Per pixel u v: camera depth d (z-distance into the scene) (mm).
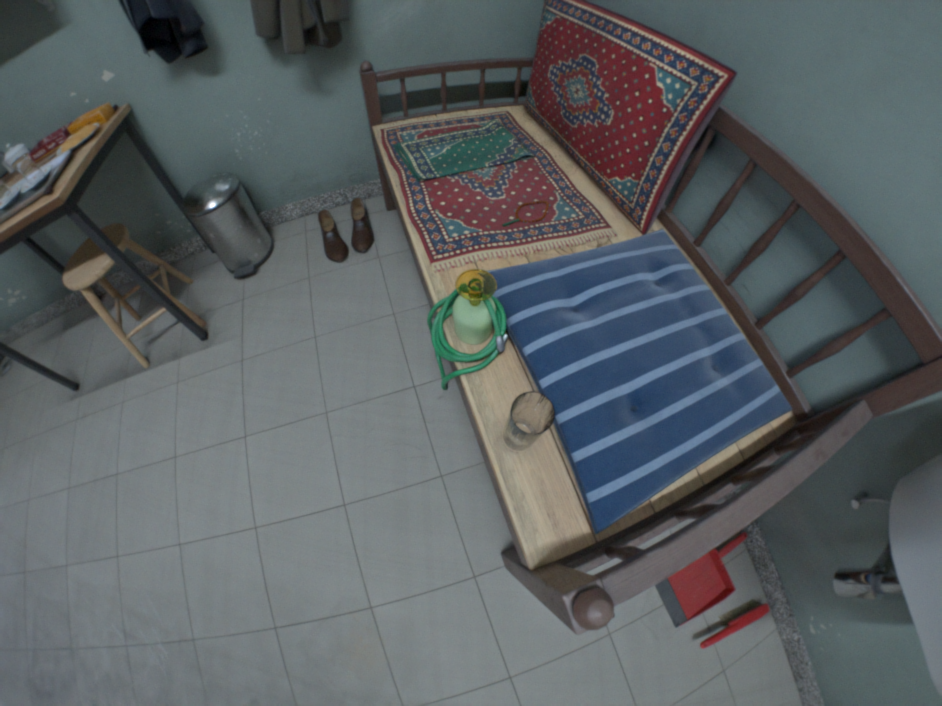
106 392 1052
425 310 1224
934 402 336
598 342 598
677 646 736
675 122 589
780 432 596
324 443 1003
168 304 946
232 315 1214
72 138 595
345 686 697
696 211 785
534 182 916
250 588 799
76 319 1220
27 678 528
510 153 973
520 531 527
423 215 837
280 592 802
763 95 483
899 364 393
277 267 1324
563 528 528
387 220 1442
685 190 794
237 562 829
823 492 588
